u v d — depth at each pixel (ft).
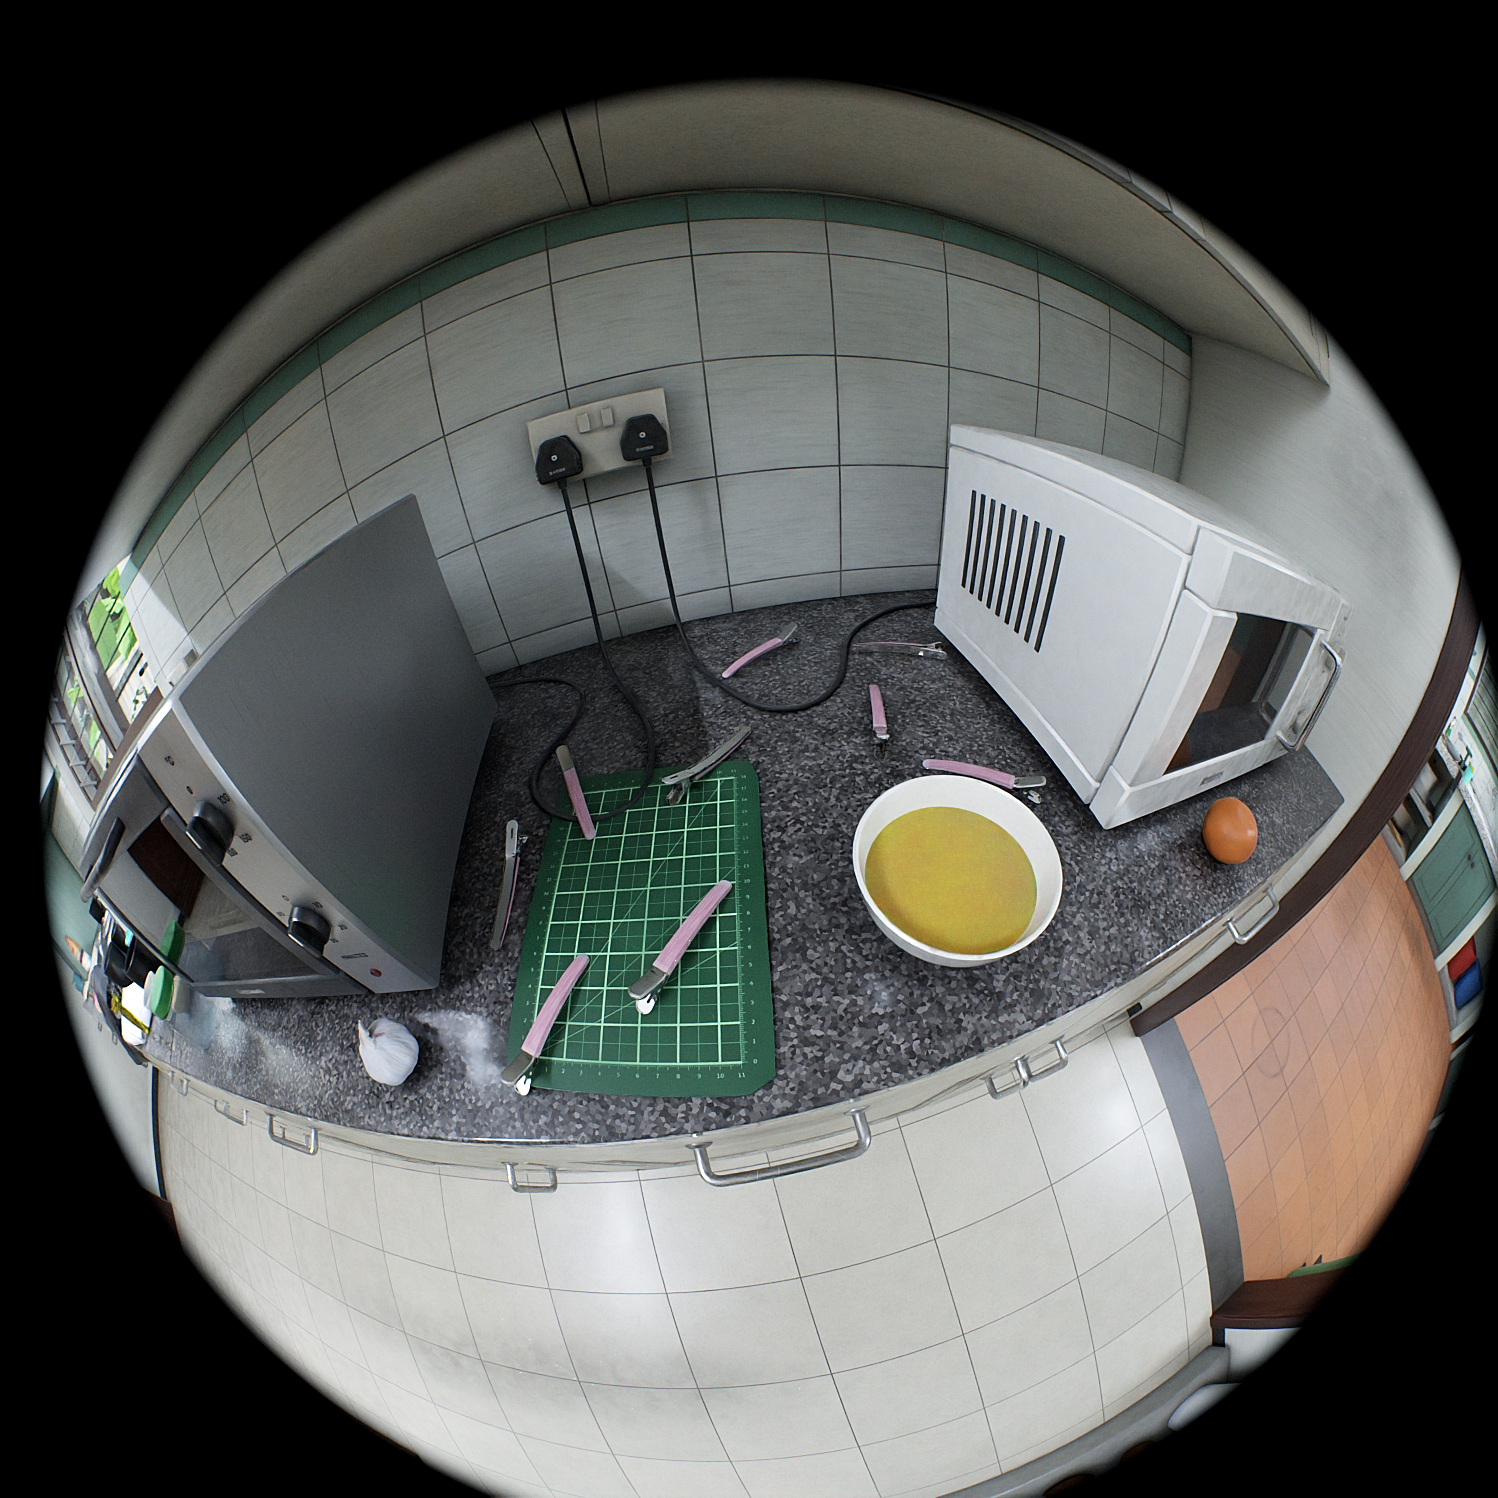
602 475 1.410
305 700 0.577
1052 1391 1.002
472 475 1.226
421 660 1.052
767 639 1.828
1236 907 1.030
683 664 1.755
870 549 1.892
